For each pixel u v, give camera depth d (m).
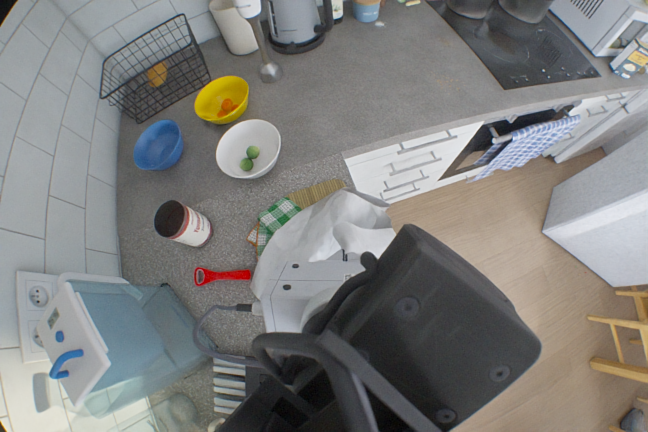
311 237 0.435
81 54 0.467
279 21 0.556
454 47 0.638
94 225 0.464
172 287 0.494
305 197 0.526
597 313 1.200
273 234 0.468
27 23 0.274
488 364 0.056
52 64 0.366
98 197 0.496
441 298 0.059
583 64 0.620
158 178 0.567
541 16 0.642
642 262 0.891
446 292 0.059
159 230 0.425
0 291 0.213
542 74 0.602
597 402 1.036
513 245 1.362
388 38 0.653
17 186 0.279
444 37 0.652
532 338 0.055
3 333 0.197
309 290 0.177
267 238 0.488
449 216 1.430
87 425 0.267
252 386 0.403
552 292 1.269
